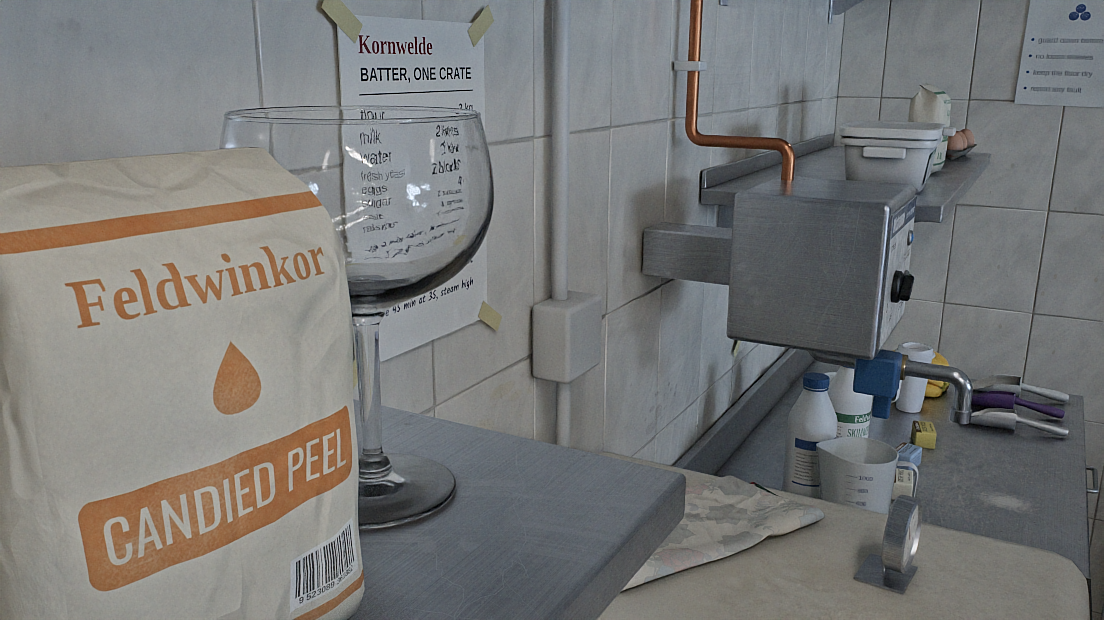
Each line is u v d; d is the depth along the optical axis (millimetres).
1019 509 1626
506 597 340
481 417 1004
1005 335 2297
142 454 232
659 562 830
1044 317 2245
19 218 221
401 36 789
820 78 2170
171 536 243
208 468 247
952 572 844
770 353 2096
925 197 1439
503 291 1010
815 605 791
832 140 2317
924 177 1471
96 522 228
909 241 1248
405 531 387
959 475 1758
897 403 2089
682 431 1616
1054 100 2127
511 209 1002
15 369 213
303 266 268
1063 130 2135
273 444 263
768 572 842
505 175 982
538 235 1063
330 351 281
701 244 1287
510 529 390
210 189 265
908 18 2237
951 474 1762
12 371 214
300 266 267
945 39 2209
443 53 845
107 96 561
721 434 1754
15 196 229
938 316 2363
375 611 331
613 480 436
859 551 879
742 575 837
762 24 1713
